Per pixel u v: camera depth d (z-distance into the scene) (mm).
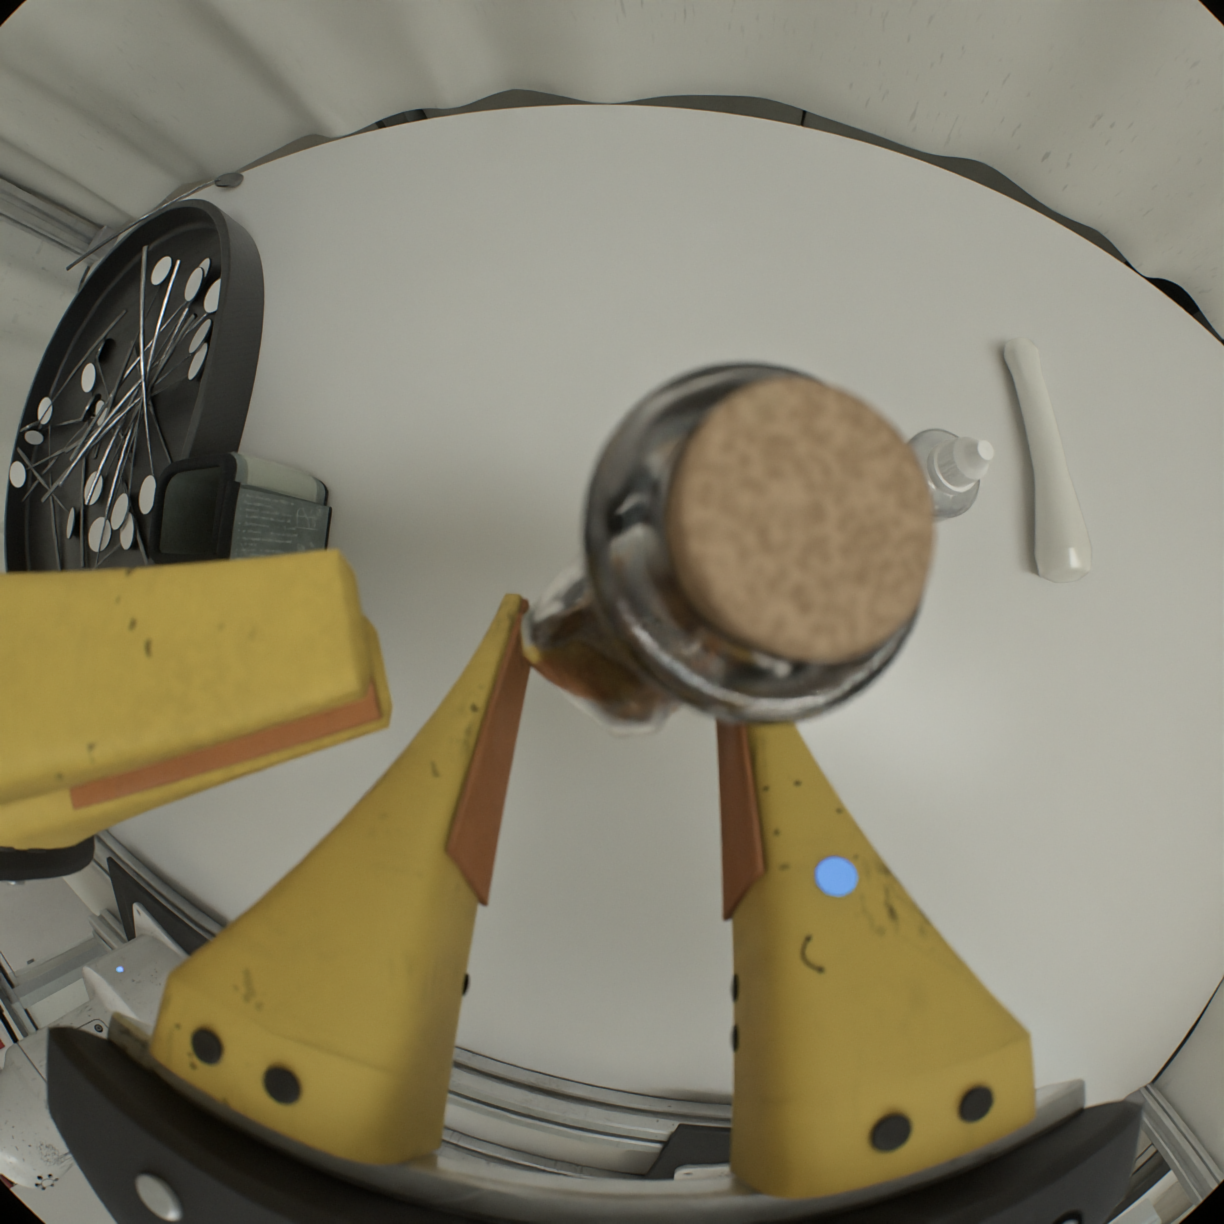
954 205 198
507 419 229
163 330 259
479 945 232
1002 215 193
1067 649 194
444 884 55
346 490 239
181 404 252
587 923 224
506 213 230
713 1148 179
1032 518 197
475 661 81
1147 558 185
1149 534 185
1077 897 188
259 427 248
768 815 60
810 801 61
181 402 253
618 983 222
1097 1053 172
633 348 221
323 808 242
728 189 215
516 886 229
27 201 147
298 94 191
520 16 156
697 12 148
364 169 243
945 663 204
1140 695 186
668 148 218
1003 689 200
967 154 190
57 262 254
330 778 241
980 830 200
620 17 153
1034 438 183
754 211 213
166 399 255
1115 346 184
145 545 256
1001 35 84
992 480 200
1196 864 169
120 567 261
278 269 250
